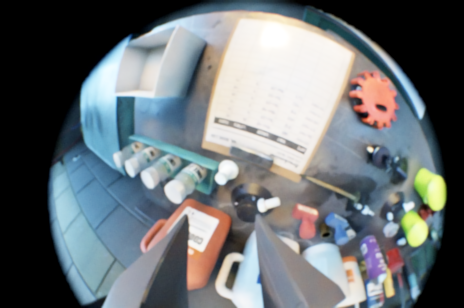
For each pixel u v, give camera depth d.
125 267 0.252
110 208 0.354
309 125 0.178
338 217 0.263
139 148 0.256
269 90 0.159
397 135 0.110
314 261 0.323
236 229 0.407
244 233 0.409
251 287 0.232
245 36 0.093
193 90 0.181
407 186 0.149
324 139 0.188
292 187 0.266
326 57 0.089
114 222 0.329
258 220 0.089
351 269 0.321
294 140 0.202
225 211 0.366
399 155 0.129
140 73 0.134
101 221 0.290
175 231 0.066
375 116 0.103
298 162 0.225
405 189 0.157
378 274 0.176
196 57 0.125
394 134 0.114
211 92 0.181
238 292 0.227
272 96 0.165
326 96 0.137
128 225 0.360
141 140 0.244
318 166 0.222
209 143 0.246
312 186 0.251
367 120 0.118
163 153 0.288
